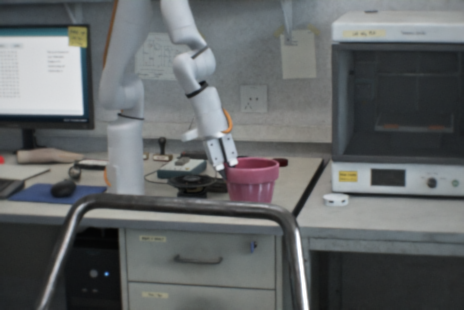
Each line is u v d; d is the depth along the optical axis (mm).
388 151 2743
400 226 2388
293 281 1787
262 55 3111
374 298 3202
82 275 2700
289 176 2898
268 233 2430
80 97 3094
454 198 2624
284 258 2502
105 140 3282
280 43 3091
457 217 2450
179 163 2918
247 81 3139
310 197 2665
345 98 2745
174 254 2526
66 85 3095
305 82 3101
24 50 3101
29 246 3340
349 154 2716
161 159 3115
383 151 2744
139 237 2536
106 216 2523
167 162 3105
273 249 2468
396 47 2535
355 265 3192
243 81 3142
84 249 2683
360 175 2638
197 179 2639
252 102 3141
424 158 2580
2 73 3133
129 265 2560
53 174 2978
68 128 3126
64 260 1927
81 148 3306
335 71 2581
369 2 3006
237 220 2467
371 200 2623
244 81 3141
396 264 3163
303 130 3108
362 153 2725
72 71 3081
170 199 1891
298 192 2719
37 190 2777
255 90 3130
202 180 2679
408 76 2931
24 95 3133
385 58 2934
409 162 2591
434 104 2932
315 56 3077
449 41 2516
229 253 2494
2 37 3107
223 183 2779
